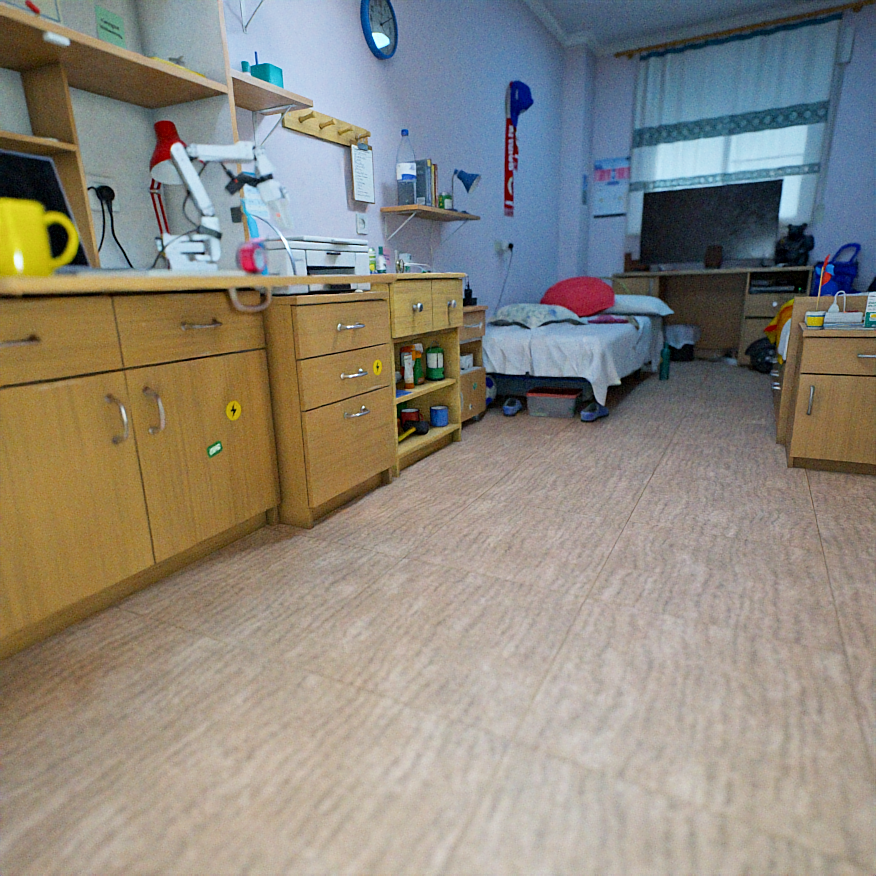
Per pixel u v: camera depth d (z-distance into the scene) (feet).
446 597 4.712
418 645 4.108
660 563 5.177
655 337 14.194
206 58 5.194
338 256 6.287
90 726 3.469
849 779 2.987
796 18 14.541
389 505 6.667
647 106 16.282
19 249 2.692
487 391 11.137
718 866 2.567
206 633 4.330
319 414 5.928
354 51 8.315
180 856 2.675
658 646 4.036
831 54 14.404
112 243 5.385
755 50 14.995
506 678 3.750
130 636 4.329
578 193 16.720
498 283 13.620
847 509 6.245
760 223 15.043
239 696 3.663
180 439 4.977
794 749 3.169
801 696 3.552
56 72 4.473
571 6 14.142
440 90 10.489
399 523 6.166
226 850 2.692
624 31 15.693
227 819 2.842
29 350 3.900
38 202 3.919
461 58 11.059
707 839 2.685
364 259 6.701
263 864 2.622
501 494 6.911
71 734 3.415
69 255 2.877
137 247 5.597
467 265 12.098
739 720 3.371
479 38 11.625
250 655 4.058
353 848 2.677
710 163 16.013
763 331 15.017
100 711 3.586
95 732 3.422
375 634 4.249
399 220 9.705
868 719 3.372
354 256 6.533
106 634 4.366
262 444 5.822
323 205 8.020
